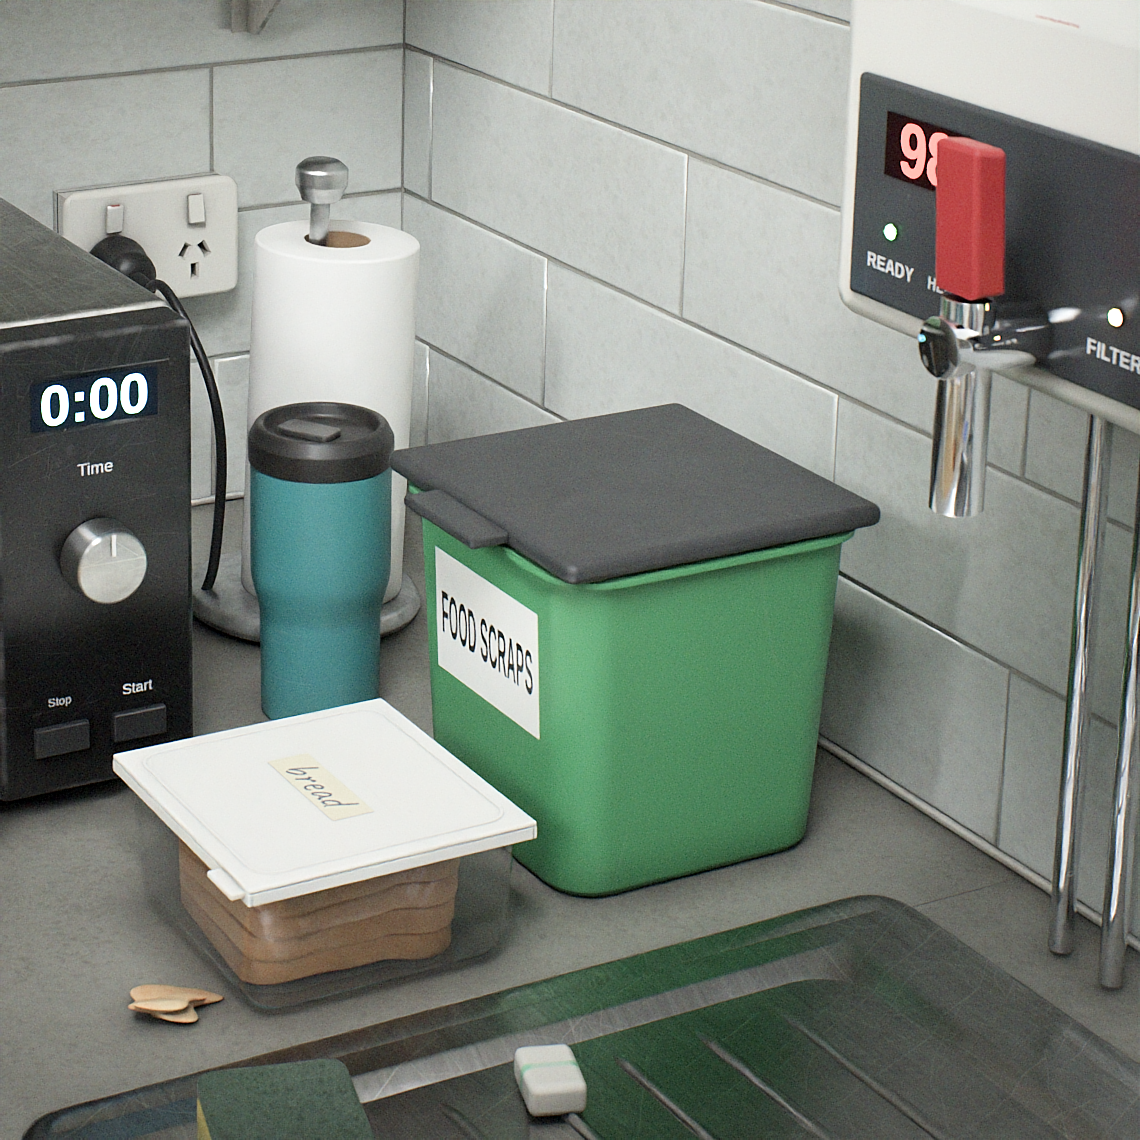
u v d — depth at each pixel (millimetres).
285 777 1403
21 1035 1314
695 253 1678
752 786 1461
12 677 1492
